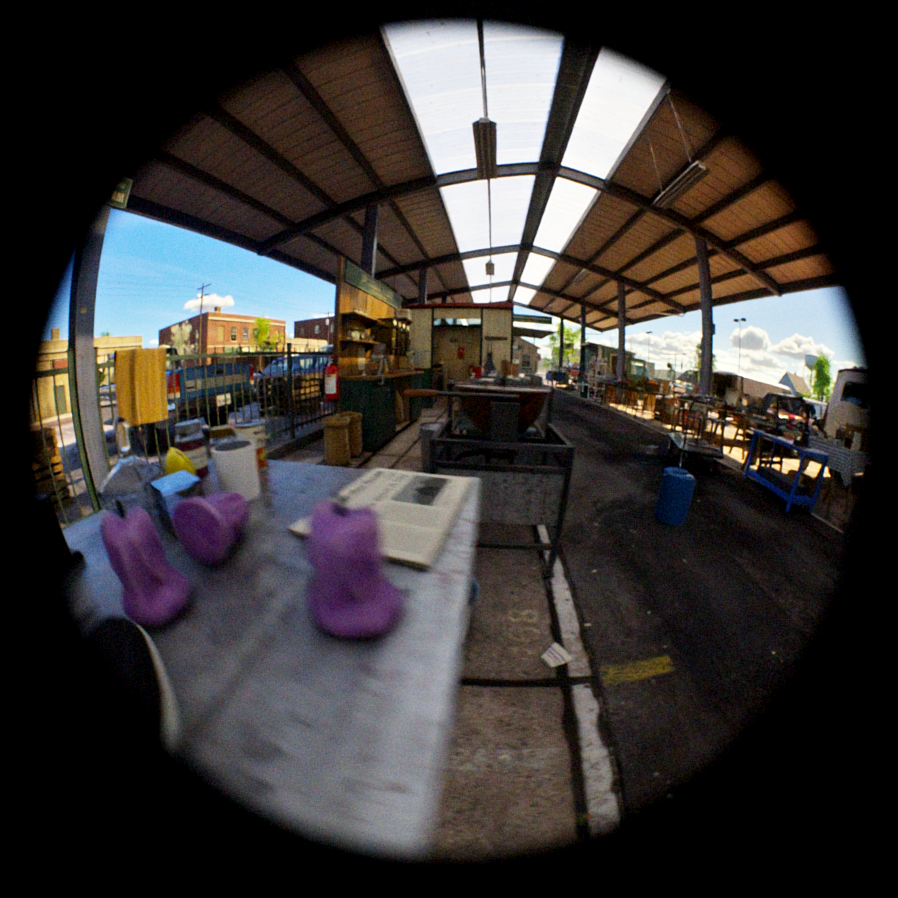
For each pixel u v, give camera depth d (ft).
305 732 0.424
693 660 2.413
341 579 0.736
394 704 0.556
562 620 3.715
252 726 0.390
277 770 0.303
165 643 0.509
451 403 6.166
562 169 14.057
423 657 0.724
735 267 14.959
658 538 5.570
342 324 10.348
